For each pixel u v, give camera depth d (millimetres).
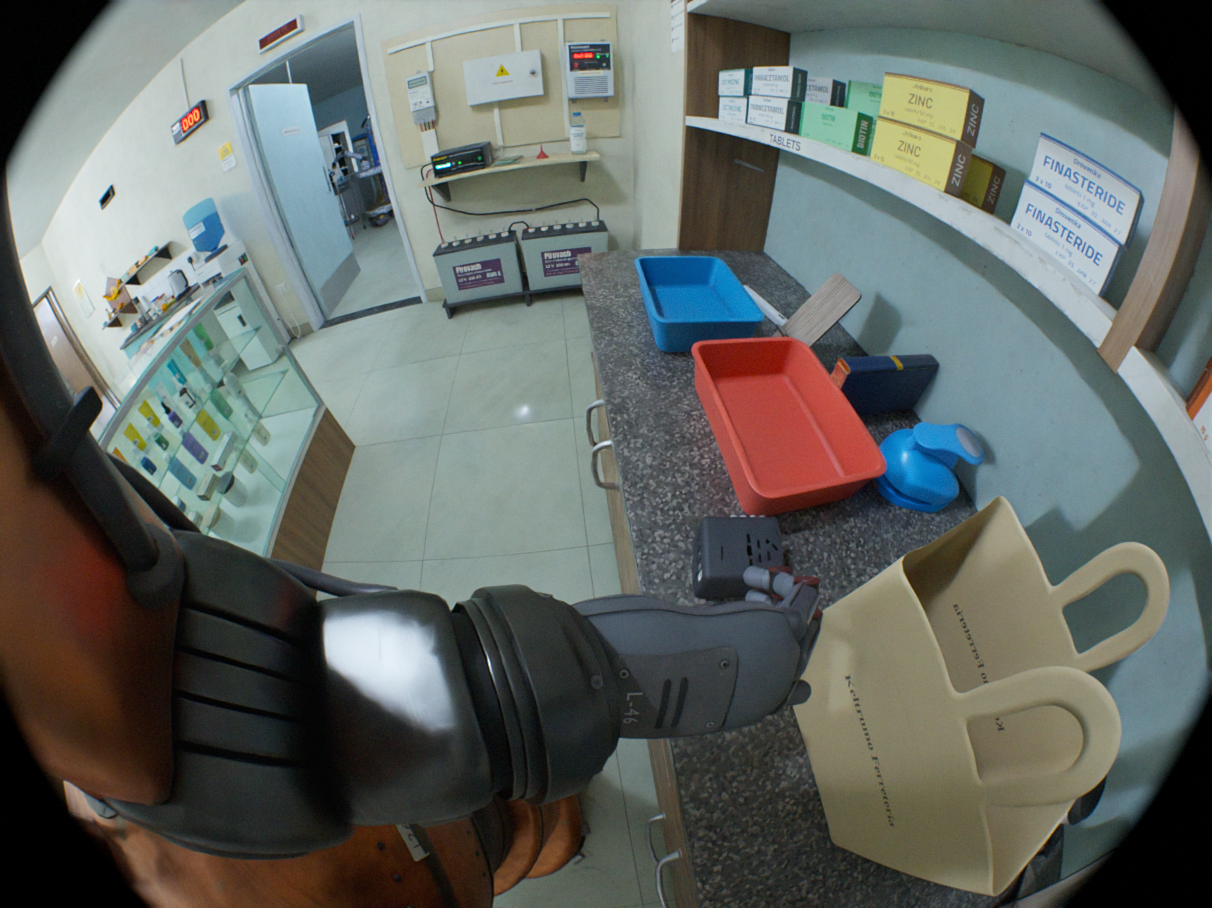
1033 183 117
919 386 387
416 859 126
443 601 79
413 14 967
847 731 152
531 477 1420
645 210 1868
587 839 610
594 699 72
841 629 168
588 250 2060
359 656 62
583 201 2092
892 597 129
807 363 418
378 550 1209
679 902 348
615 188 2049
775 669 99
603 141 1805
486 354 1955
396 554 1202
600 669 80
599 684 74
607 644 93
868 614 146
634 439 410
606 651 92
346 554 1190
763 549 266
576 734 63
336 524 1275
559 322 2127
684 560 317
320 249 2305
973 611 155
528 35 1226
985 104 150
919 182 177
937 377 371
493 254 1986
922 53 183
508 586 96
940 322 348
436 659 65
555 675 69
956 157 151
